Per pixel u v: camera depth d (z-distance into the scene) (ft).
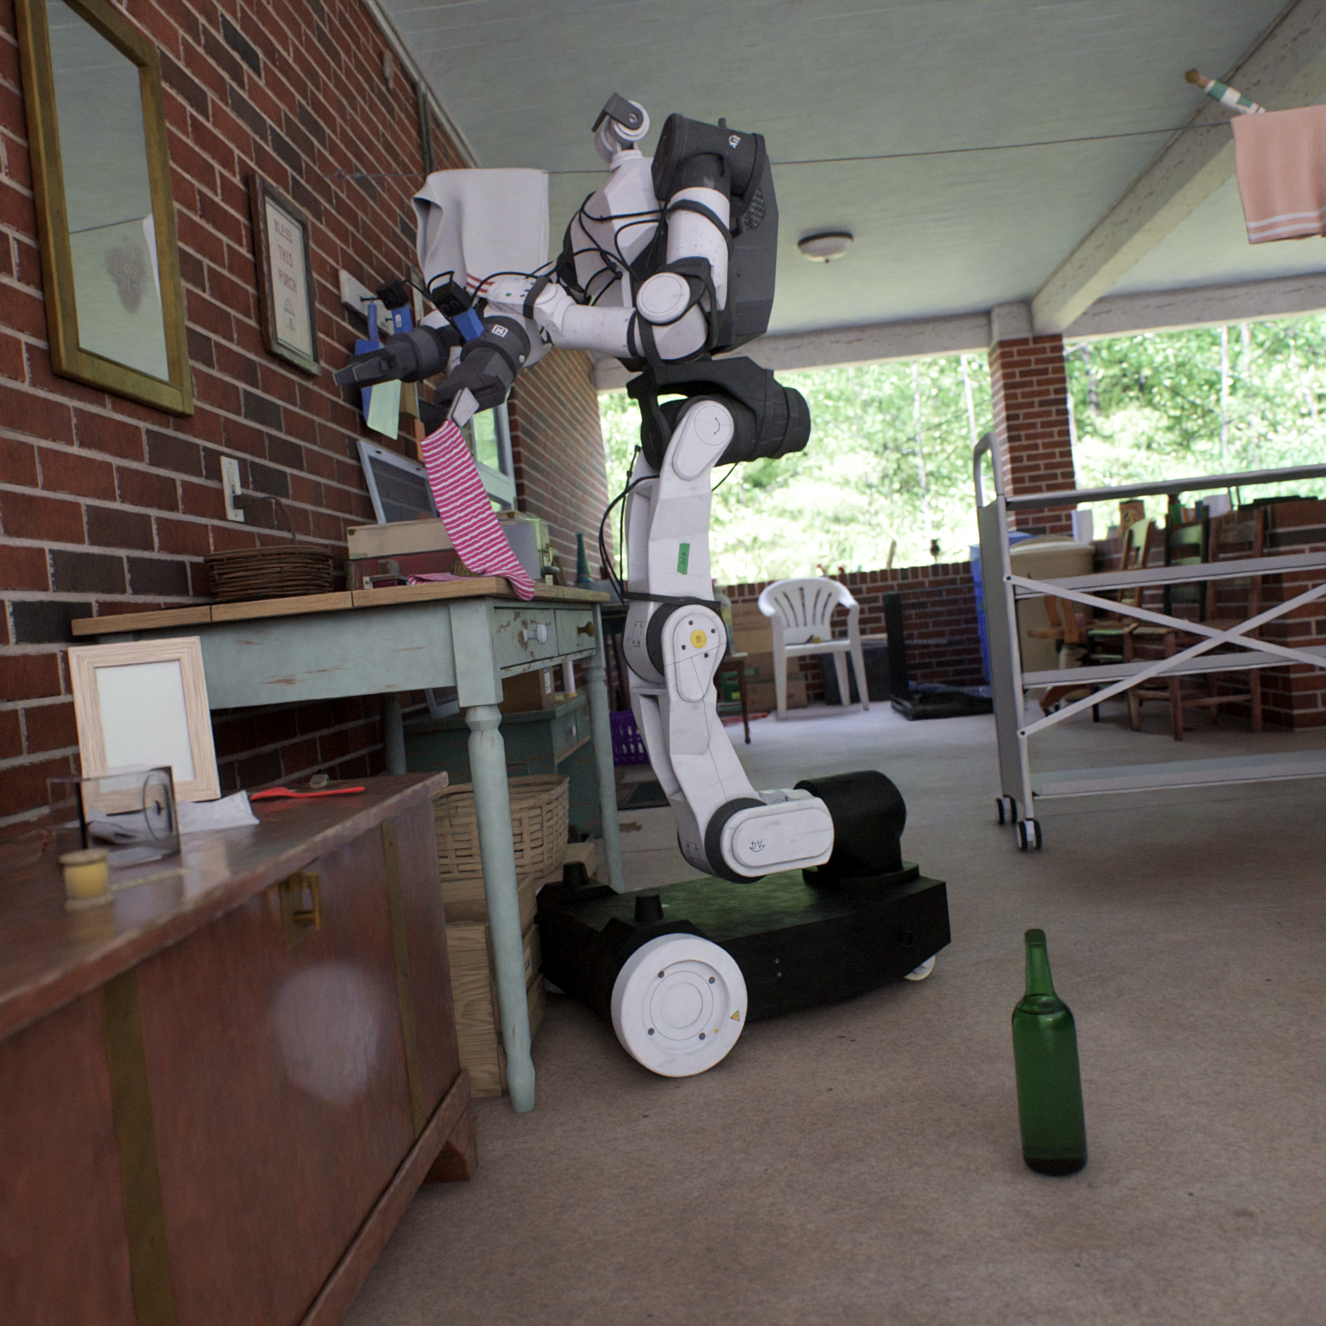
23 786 5.348
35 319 5.798
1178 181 18.559
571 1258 4.466
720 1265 4.316
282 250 9.021
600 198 6.767
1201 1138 4.915
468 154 16.375
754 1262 4.313
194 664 5.065
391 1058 4.410
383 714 10.085
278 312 8.846
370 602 5.677
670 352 6.194
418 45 13.424
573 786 13.361
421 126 13.915
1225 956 7.179
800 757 18.849
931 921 7.128
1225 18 14.733
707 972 6.214
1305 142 10.926
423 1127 4.691
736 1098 5.793
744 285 6.960
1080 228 22.903
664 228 6.339
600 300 7.123
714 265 6.110
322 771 5.142
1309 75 14.608
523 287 6.324
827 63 14.877
